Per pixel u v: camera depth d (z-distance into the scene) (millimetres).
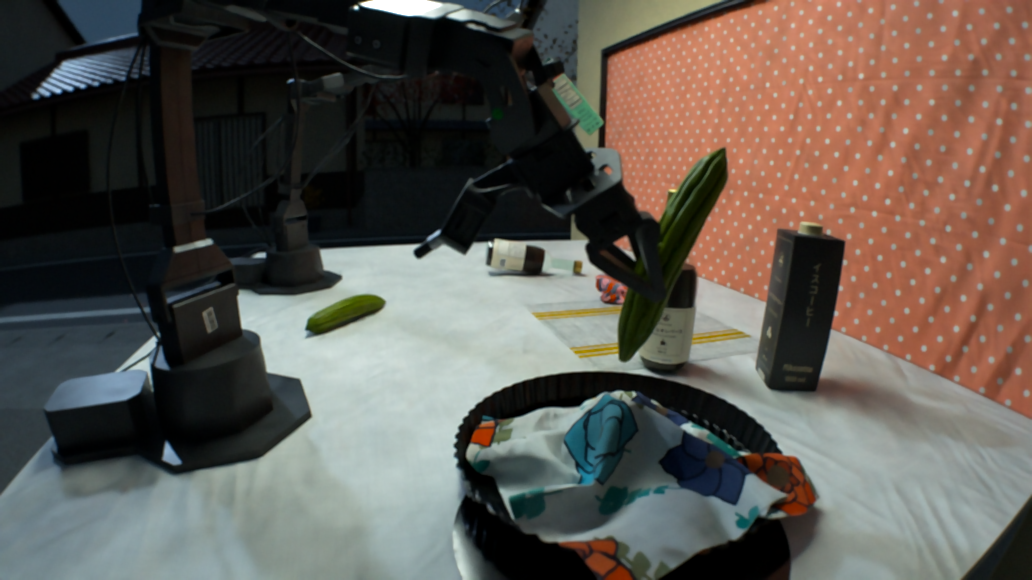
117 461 347
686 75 1145
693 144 1158
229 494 338
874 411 489
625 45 1391
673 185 1262
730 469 330
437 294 958
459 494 370
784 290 529
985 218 485
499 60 280
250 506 328
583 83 1971
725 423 463
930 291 590
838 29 681
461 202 328
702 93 1095
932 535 278
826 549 290
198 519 302
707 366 632
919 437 422
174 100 360
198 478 350
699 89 1104
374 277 1089
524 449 383
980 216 493
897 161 624
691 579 279
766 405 519
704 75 1076
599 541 284
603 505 350
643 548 271
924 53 530
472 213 331
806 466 396
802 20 756
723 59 1001
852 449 416
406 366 613
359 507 345
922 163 579
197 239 408
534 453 380
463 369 611
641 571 253
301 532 310
